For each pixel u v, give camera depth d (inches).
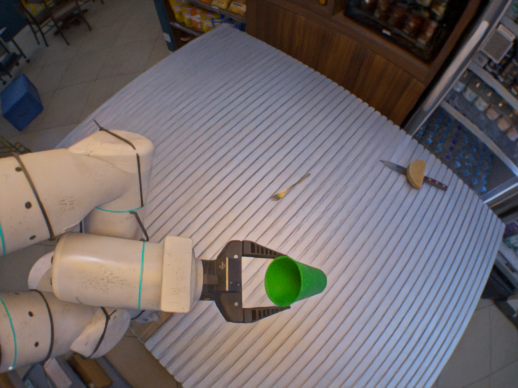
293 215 33.88
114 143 11.50
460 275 30.51
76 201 9.63
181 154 37.12
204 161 36.73
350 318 29.10
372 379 26.19
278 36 51.18
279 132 38.48
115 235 13.37
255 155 37.02
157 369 54.00
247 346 28.45
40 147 77.58
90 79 89.43
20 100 71.78
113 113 40.40
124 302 11.31
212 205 34.30
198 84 42.31
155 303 11.93
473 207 34.29
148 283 11.56
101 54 95.64
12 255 62.74
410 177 34.72
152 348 27.70
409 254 31.84
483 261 31.10
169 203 34.38
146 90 42.24
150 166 13.60
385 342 28.24
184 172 36.05
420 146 38.13
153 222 33.68
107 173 11.04
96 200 10.77
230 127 38.81
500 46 20.32
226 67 43.87
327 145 37.74
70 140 38.60
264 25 50.92
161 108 40.44
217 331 29.06
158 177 35.79
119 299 11.12
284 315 29.37
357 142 38.16
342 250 32.17
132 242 12.55
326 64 49.00
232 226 33.29
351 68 45.47
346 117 39.80
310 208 34.19
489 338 54.07
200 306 29.68
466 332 55.58
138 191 13.23
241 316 14.15
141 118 39.76
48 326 9.67
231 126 38.88
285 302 16.07
